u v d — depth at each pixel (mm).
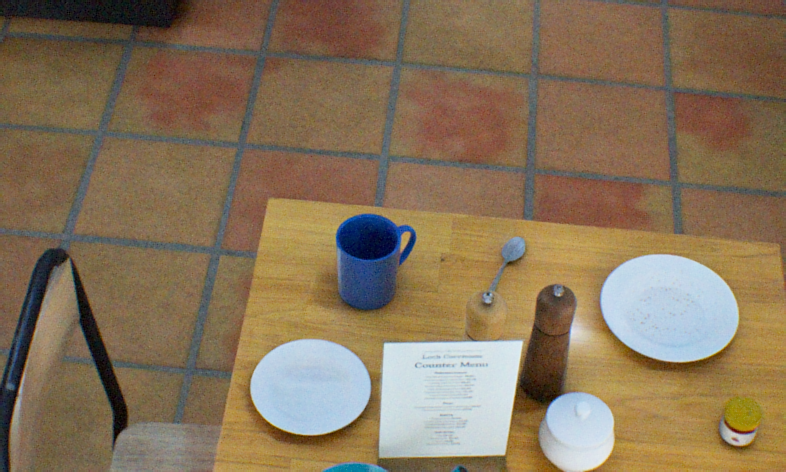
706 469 1801
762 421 1852
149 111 3303
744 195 3179
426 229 2060
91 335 2051
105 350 2087
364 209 2082
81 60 3416
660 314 1962
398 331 1936
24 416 1805
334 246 2033
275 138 3255
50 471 2652
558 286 1755
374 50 3465
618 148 3266
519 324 1949
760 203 3164
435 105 3343
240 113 3306
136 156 3205
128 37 3476
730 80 3434
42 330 1874
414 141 3262
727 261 2035
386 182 3174
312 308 1958
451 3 3593
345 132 3274
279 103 3332
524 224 2072
